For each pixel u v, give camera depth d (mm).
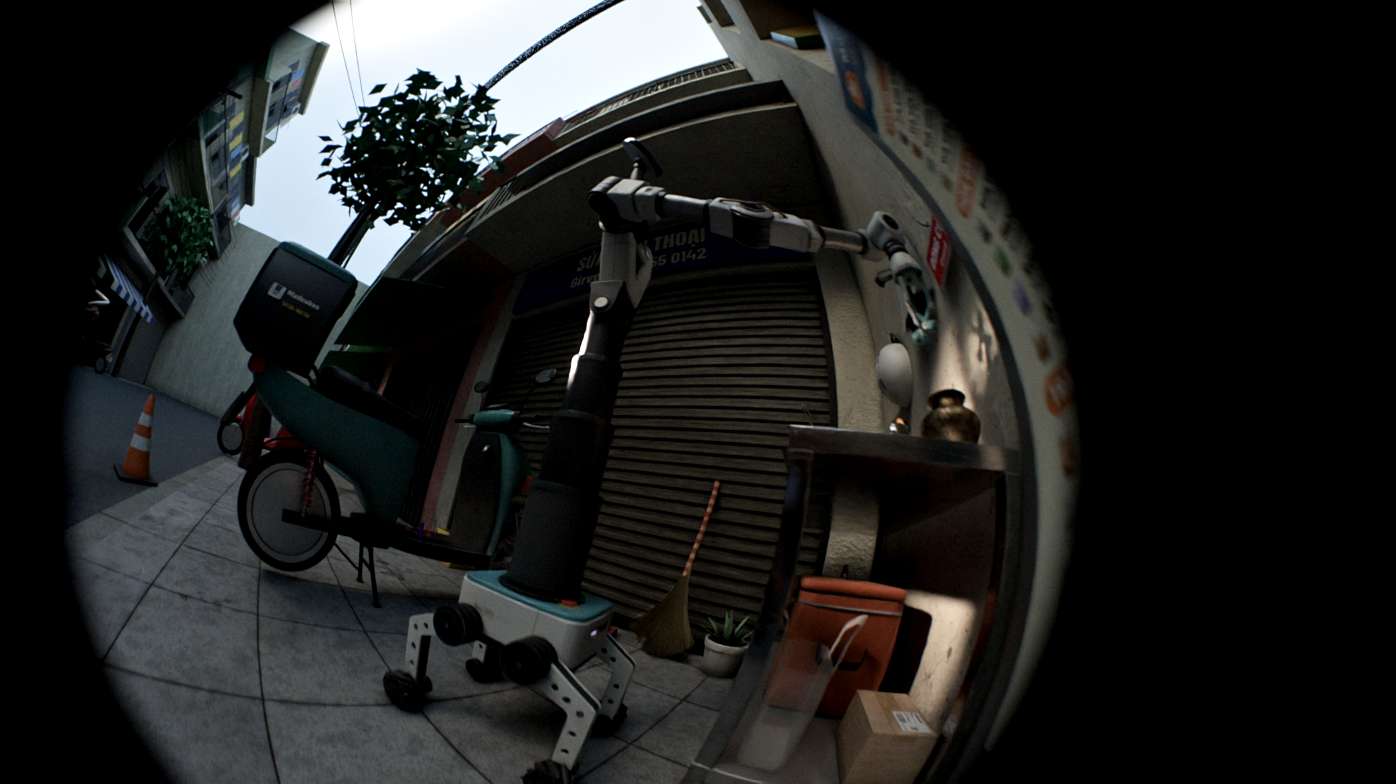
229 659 339
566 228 2898
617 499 2161
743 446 1739
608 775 493
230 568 687
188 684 185
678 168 1799
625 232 753
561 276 3110
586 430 707
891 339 807
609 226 753
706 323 2090
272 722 278
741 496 1667
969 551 261
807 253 1507
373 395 1077
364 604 1083
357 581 1288
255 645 454
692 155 1615
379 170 2843
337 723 395
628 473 2181
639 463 2150
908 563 604
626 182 619
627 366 2413
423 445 3974
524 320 3518
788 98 805
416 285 3260
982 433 249
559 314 3146
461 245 3384
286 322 735
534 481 713
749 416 1742
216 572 598
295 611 739
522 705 771
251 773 141
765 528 1533
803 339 1602
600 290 783
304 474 985
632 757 574
